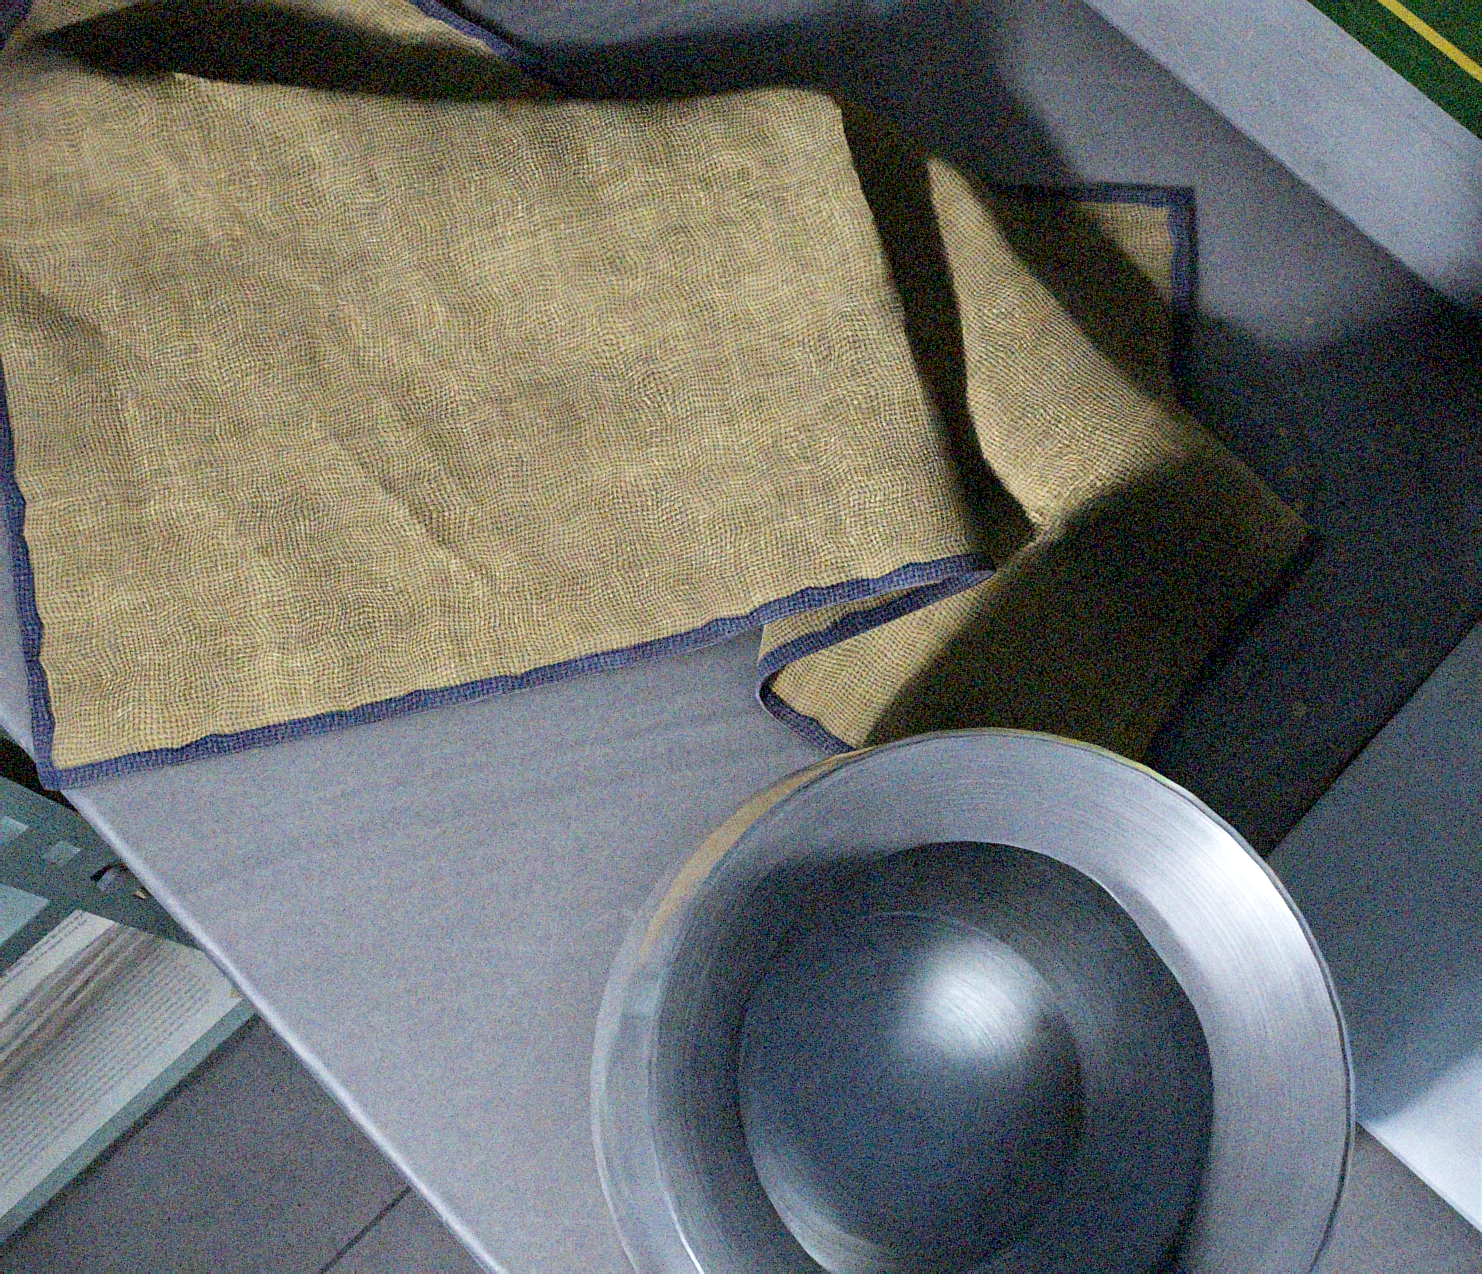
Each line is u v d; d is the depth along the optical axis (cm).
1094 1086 31.8
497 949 32.7
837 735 33.8
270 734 33.7
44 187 37.0
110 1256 106.2
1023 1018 32.3
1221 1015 22.9
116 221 36.8
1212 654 34.3
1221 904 22.6
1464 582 35.0
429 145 36.3
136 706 33.8
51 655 34.2
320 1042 32.2
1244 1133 22.3
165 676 34.0
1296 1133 21.7
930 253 35.8
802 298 35.1
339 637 34.3
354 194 36.5
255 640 34.3
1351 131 34.8
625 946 27.0
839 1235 31.1
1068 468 34.2
